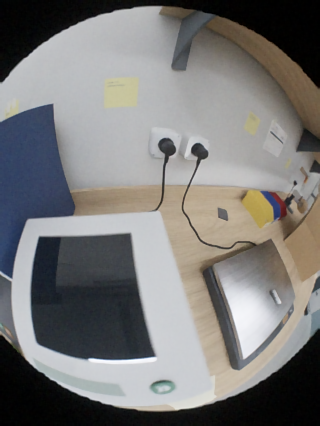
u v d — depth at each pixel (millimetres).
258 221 430
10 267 62
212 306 219
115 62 127
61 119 187
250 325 130
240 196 535
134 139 288
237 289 196
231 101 232
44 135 146
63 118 188
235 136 324
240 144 350
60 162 240
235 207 488
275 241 382
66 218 129
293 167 510
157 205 421
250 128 301
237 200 530
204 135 313
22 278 61
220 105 244
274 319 120
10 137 57
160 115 254
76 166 293
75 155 270
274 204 498
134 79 173
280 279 201
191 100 232
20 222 104
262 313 144
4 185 67
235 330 132
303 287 197
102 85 165
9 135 54
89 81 146
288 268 284
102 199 371
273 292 171
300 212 671
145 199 415
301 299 158
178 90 209
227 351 118
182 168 388
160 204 387
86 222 131
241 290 193
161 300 90
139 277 102
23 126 77
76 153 267
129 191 375
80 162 289
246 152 379
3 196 67
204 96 224
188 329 72
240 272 224
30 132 101
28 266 74
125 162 330
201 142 287
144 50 113
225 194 494
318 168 447
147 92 204
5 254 60
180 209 425
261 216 414
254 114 258
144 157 333
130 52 112
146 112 242
